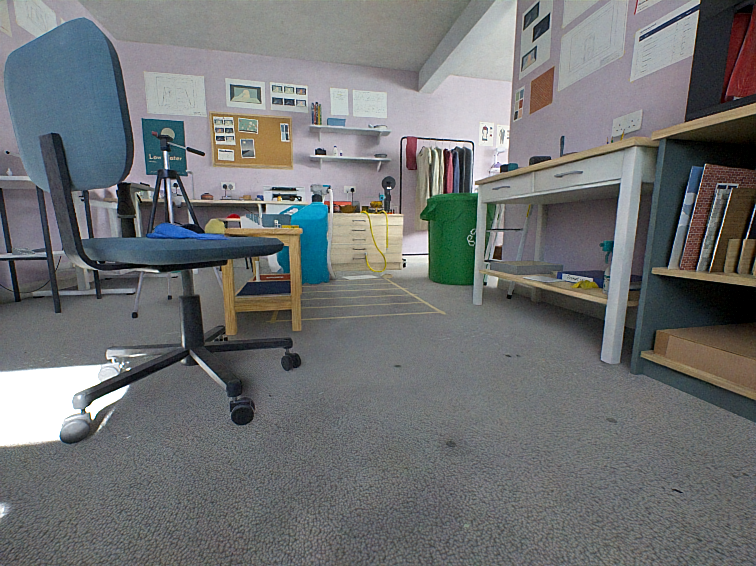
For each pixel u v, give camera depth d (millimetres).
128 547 478
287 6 2907
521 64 2271
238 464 649
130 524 515
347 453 682
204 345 957
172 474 622
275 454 678
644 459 664
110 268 732
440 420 800
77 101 596
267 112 3826
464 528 511
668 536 496
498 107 4406
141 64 3498
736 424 783
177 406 860
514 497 570
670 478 613
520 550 475
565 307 1941
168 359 876
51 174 657
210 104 3691
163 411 836
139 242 679
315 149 3865
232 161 3815
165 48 3522
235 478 612
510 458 667
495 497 570
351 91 3985
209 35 3344
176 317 1724
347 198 4146
